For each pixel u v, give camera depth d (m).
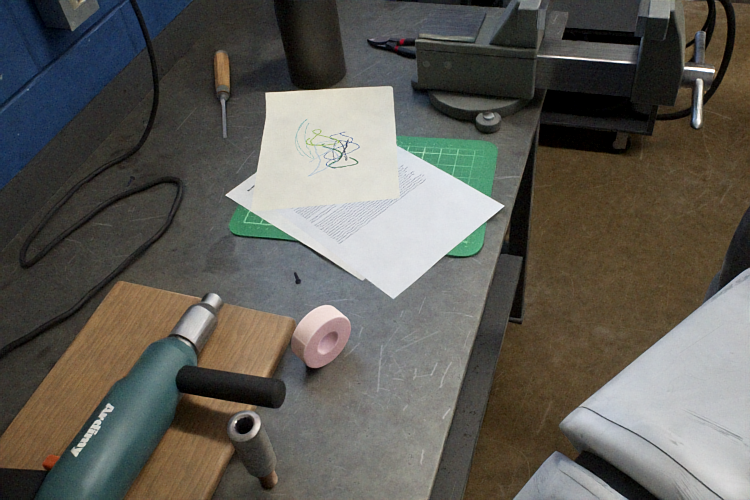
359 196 0.978
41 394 0.782
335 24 1.130
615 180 2.214
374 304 0.846
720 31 2.743
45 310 0.897
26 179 1.006
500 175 0.985
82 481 0.620
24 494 0.640
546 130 2.426
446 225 0.922
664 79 0.975
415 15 1.329
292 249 0.926
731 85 2.494
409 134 1.073
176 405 0.725
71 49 1.056
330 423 0.739
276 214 0.972
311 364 0.768
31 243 0.990
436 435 0.717
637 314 1.847
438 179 0.987
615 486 0.230
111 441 0.649
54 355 0.843
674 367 0.255
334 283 0.876
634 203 2.134
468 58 1.047
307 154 1.058
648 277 1.929
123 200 1.035
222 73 1.209
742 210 2.067
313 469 0.705
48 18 0.986
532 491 0.255
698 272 1.923
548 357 1.783
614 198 2.158
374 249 0.905
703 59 1.016
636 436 0.232
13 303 0.912
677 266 1.946
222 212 0.993
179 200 1.013
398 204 0.959
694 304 1.850
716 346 0.256
